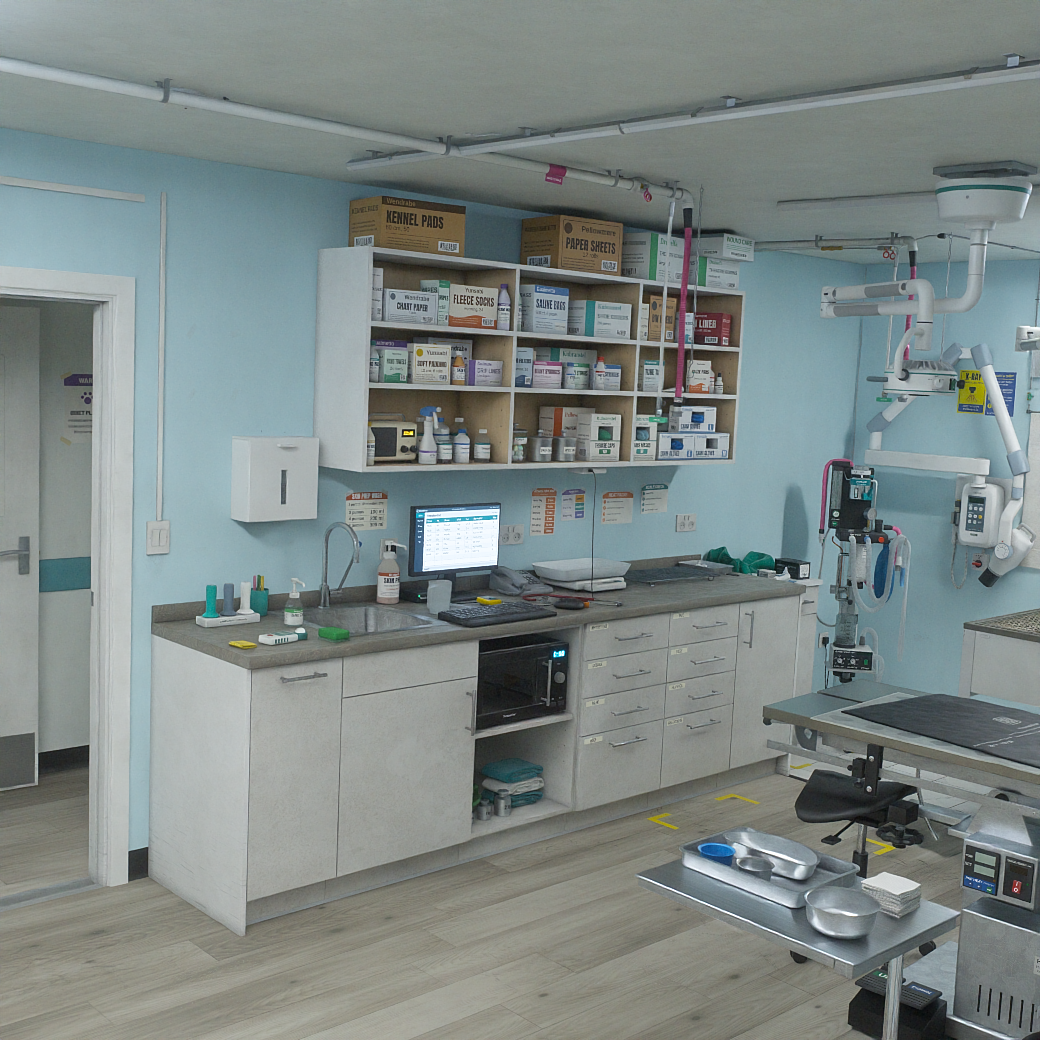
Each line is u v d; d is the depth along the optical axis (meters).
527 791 5.276
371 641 4.453
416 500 5.342
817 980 4.124
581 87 3.120
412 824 4.689
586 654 5.205
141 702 4.610
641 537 6.301
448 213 4.897
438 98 3.324
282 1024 3.698
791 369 6.960
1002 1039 3.645
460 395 5.420
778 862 2.457
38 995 3.799
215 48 2.894
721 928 4.483
